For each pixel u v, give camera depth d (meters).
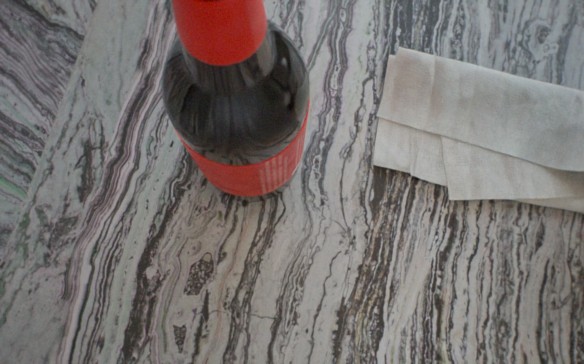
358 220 0.407
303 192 0.412
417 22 0.443
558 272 0.399
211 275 0.397
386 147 0.416
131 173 0.414
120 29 0.441
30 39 0.368
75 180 0.413
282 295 0.394
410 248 0.402
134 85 0.431
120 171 0.415
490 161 0.412
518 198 0.402
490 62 0.436
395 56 0.429
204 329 0.389
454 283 0.397
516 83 0.415
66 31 0.410
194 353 0.385
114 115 0.425
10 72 0.355
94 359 0.384
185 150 0.419
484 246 0.403
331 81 0.432
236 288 0.395
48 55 0.393
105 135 0.421
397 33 0.441
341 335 0.388
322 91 0.430
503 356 0.386
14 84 0.362
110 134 0.421
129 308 0.392
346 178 0.414
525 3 0.447
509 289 0.396
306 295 0.394
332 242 0.403
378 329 0.389
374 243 0.403
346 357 0.385
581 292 0.396
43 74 0.393
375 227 0.406
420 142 0.417
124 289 0.395
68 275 0.397
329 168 0.416
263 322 0.390
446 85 0.417
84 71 0.433
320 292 0.395
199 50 0.207
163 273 0.398
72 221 0.406
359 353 0.385
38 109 0.397
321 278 0.397
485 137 0.415
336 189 0.412
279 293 0.394
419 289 0.396
